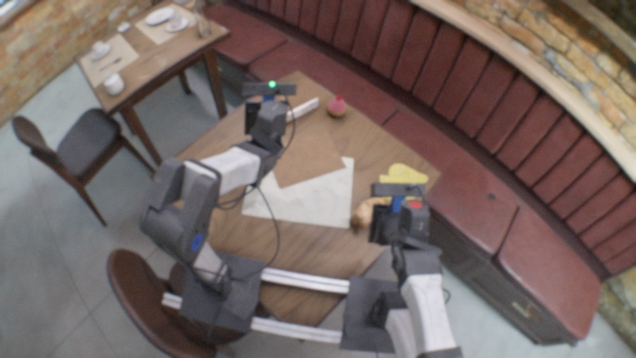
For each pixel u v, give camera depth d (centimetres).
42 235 149.0
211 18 185.9
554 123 100.5
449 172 132.4
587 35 73.5
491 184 130.6
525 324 126.1
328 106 105.2
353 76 159.8
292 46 170.5
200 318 69.2
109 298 137.1
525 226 120.7
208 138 100.1
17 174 169.6
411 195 64.5
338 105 102.3
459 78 122.5
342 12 144.3
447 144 140.7
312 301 76.7
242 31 177.2
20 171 171.2
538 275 108.5
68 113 201.1
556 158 105.6
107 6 227.6
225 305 70.6
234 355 130.6
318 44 173.1
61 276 138.3
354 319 70.5
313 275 80.2
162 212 39.7
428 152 137.1
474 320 141.7
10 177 167.7
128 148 146.6
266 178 93.6
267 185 92.4
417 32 123.6
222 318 69.8
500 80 108.3
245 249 82.7
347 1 137.8
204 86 214.6
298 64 161.7
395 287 75.7
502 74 106.1
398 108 157.8
